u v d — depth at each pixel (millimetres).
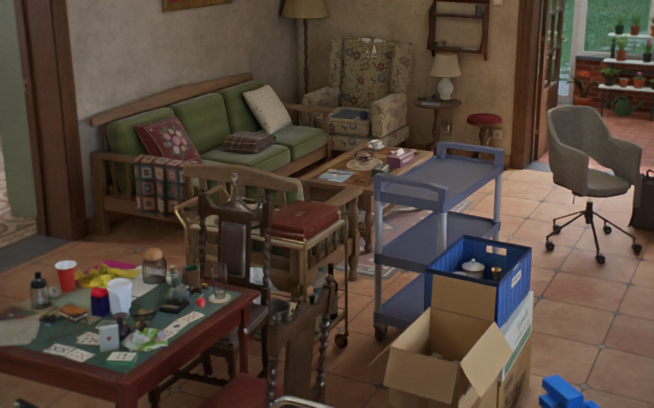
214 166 4853
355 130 7582
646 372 4474
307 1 8026
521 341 4053
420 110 8226
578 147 6215
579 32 10338
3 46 6287
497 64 7797
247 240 4108
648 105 10184
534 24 7654
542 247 6084
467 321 3727
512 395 4013
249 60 7882
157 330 3222
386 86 8019
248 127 7369
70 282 3585
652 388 4329
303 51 8612
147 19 6565
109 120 6176
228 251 4135
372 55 8038
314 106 7597
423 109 8210
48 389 4282
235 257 4126
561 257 5914
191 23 7051
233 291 3602
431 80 8104
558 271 5684
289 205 4427
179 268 5681
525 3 7543
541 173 7805
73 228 6114
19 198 6595
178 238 6190
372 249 5938
